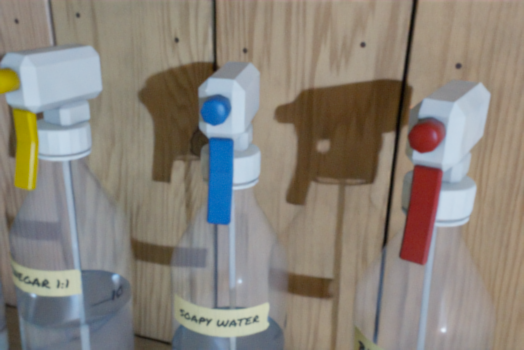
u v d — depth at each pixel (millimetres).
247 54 426
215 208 340
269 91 430
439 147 285
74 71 387
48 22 477
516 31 362
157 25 444
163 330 547
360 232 443
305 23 404
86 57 395
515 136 381
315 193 445
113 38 461
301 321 490
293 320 492
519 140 381
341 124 419
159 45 449
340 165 430
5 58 363
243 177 352
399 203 423
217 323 362
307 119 427
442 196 307
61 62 376
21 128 376
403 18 381
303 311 486
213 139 330
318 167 437
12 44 495
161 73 457
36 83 363
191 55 442
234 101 319
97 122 494
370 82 402
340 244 452
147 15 444
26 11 480
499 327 429
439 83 386
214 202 339
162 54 451
